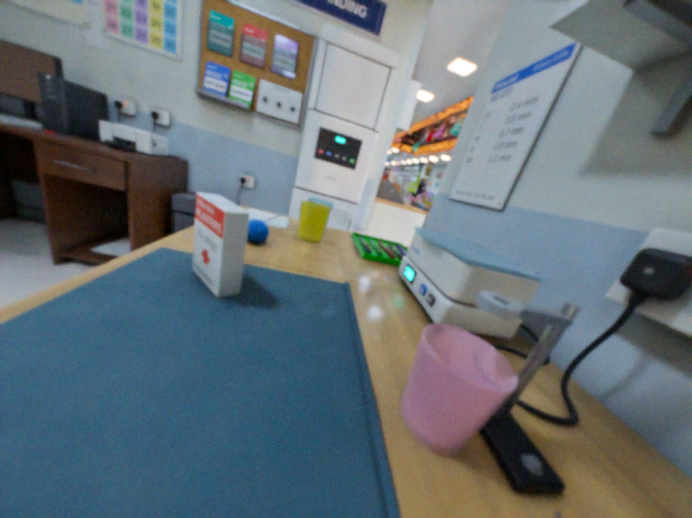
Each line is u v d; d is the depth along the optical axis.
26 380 0.139
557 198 0.384
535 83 0.468
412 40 1.677
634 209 0.288
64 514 0.098
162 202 1.598
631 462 0.208
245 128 1.757
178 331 0.202
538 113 0.446
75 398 0.137
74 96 1.354
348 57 1.409
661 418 0.234
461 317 0.320
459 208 0.640
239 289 0.275
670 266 0.208
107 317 0.196
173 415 0.143
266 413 0.159
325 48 1.378
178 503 0.110
